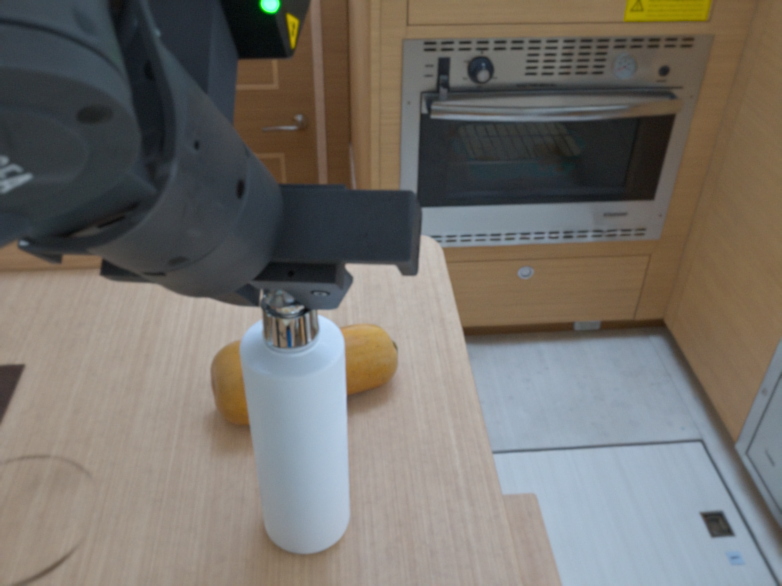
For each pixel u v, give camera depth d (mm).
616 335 1798
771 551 1340
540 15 1297
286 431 386
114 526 467
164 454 512
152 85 188
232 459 509
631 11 1306
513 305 1680
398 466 507
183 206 206
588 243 1595
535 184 1617
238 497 485
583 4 1292
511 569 447
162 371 575
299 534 438
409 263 265
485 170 1603
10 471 499
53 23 135
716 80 1397
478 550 457
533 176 1631
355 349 532
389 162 1441
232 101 264
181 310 634
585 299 1687
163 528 466
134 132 155
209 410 544
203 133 204
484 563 450
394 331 617
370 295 654
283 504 423
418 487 494
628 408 1610
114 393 556
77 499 482
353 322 625
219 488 490
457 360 590
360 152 1856
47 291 651
